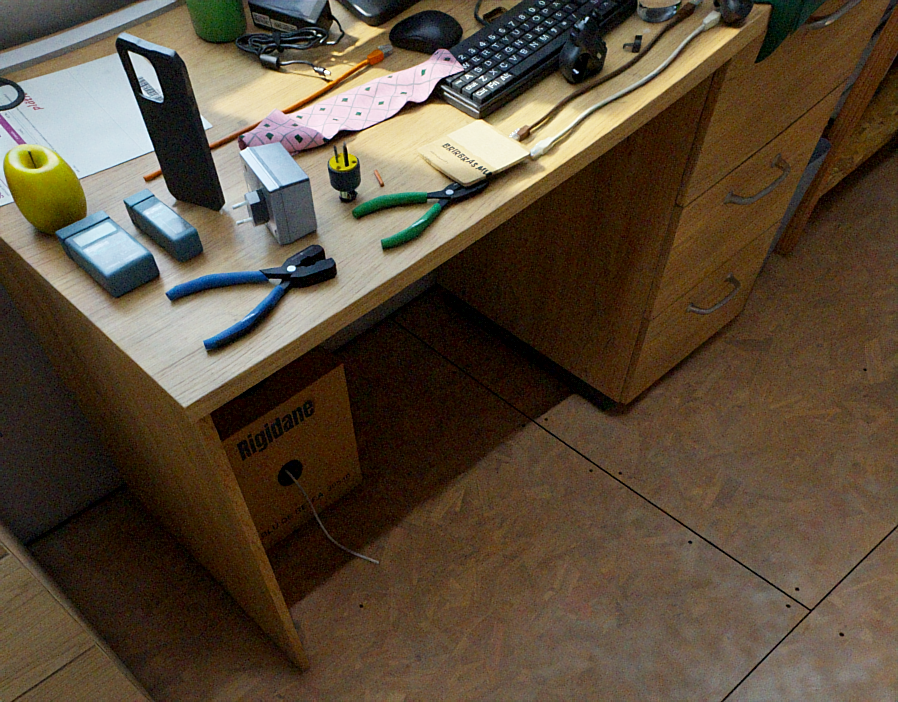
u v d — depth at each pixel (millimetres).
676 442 1699
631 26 1094
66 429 1512
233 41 1129
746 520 1581
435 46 1083
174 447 1032
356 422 1778
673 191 1302
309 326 831
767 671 1404
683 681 1401
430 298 1990
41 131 1026
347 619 1501
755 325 1874
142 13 1149
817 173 1834
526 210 1568
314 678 1436
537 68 1033
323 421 1456
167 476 1214
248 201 867
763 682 1394
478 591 1521
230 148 1006
